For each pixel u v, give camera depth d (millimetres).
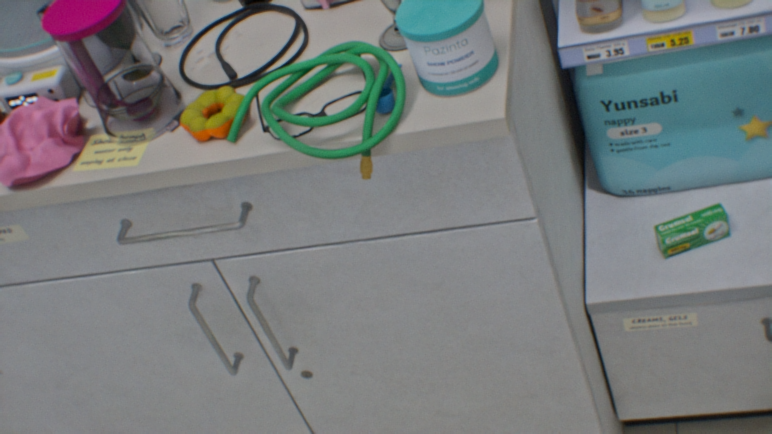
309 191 1492
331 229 1538
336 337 1700
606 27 1599
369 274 1592
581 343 1699
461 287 1588
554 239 1579
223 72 1587
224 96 1495
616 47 1595
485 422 1806
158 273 1646
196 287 1650
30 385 1888
